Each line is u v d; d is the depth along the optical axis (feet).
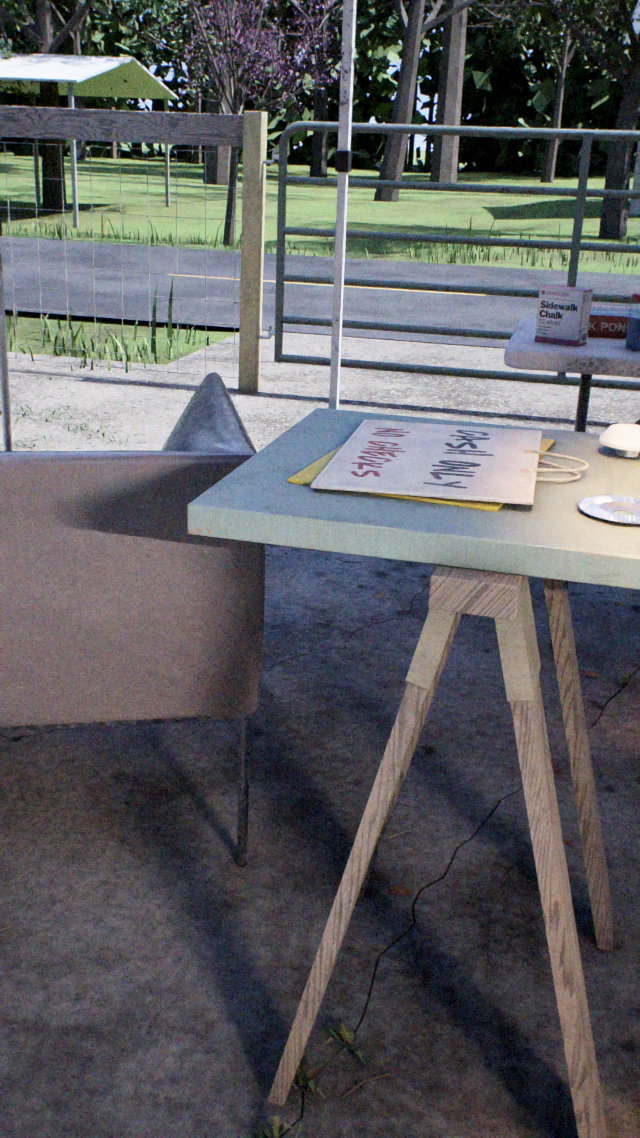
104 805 6.948
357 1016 5.336
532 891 6.284
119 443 15.369
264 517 4.002
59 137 18.618
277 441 4.987
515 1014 5.387
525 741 4.050
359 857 4.375
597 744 7.887
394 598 10.340
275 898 6.144
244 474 4.462
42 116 18.582
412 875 6.381
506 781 7.375
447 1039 5.221
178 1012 5.323
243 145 17.640
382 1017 5.336
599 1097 4.666
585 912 6.128
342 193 10.973
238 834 6.345
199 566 5.689
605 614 10.156
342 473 4.410
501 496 4.147
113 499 5.522
